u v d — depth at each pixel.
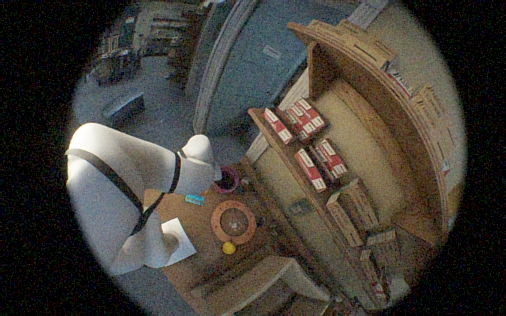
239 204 0.633
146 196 0.375
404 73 0.154
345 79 0.302
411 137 0.110
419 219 0.109
